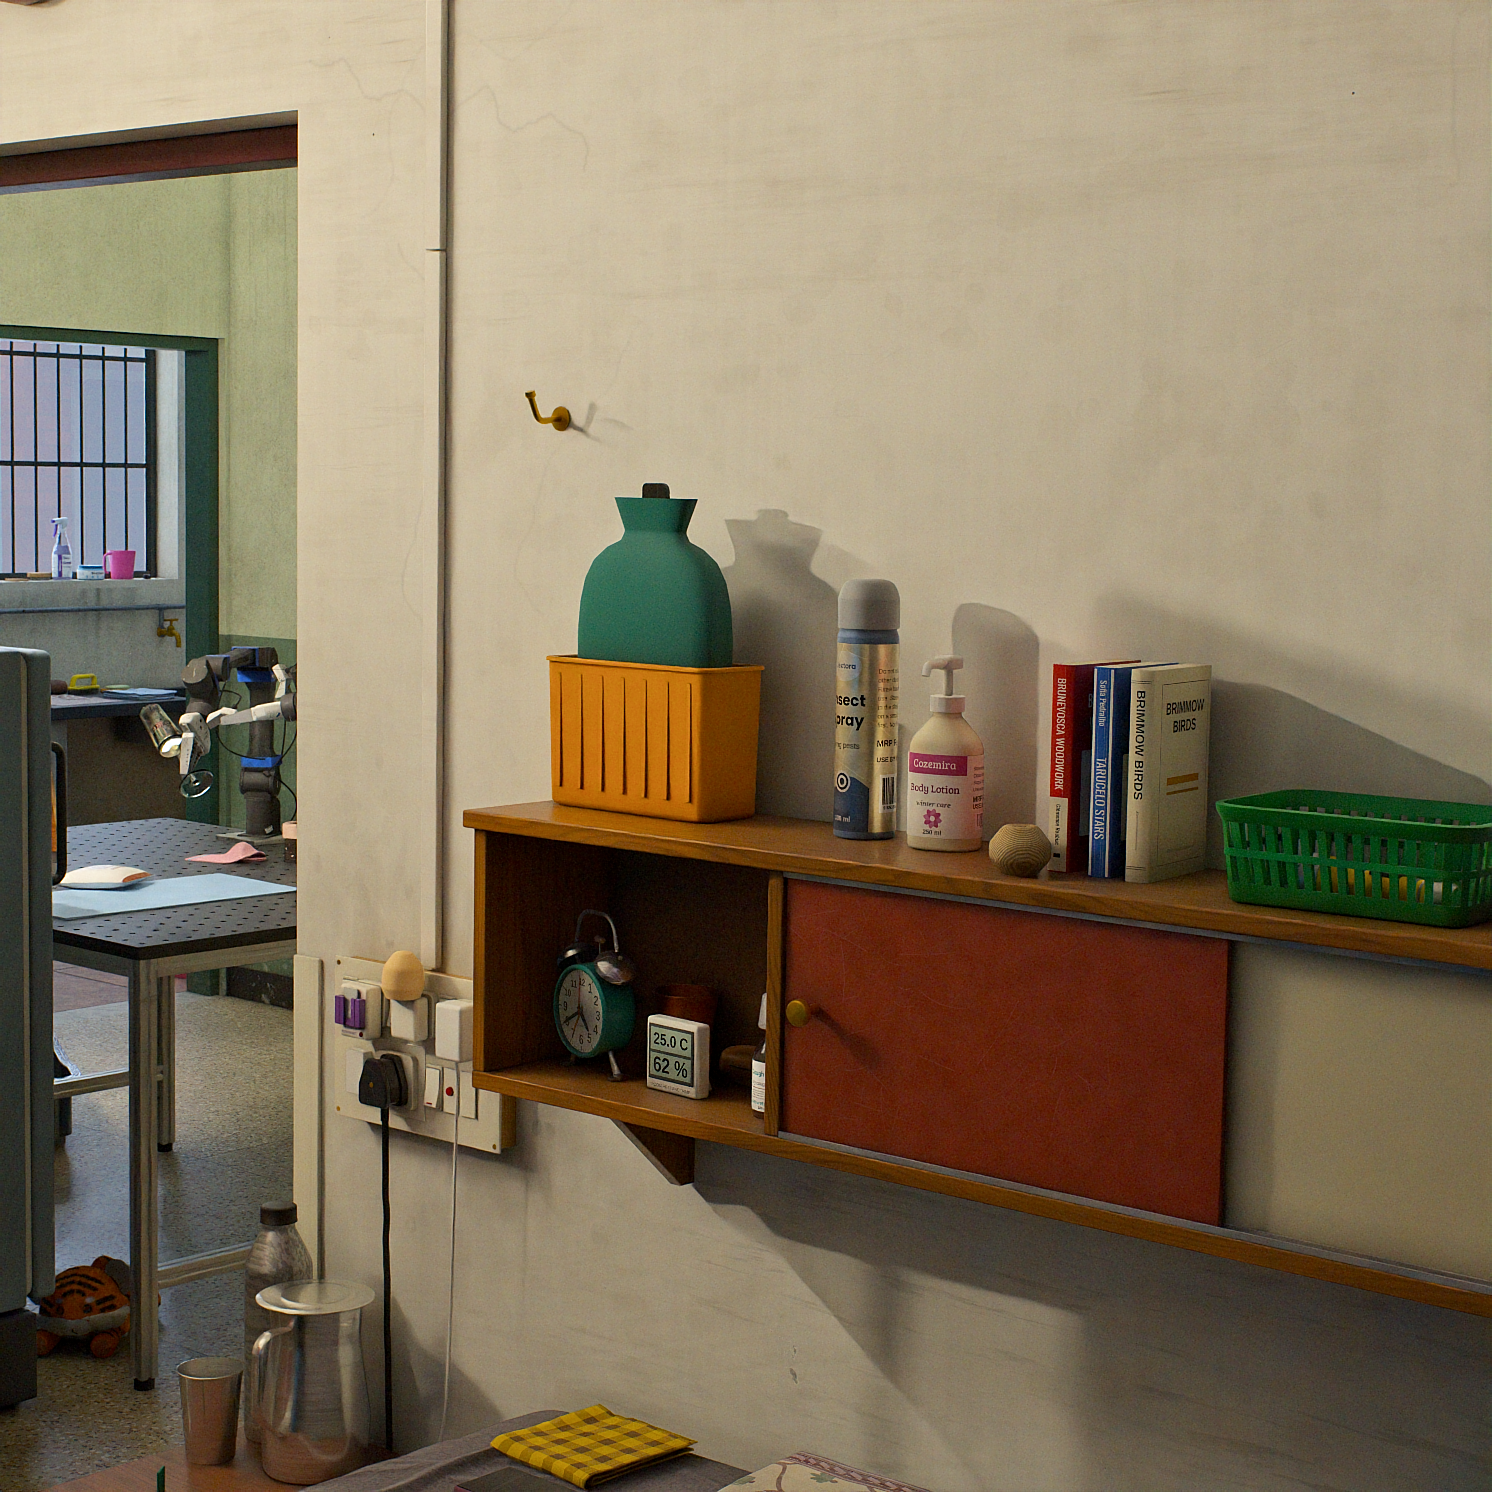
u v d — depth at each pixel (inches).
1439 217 86.77
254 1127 272.87
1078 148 95.43
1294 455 90.67
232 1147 264.64
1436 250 86.91
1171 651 94.25
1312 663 90.73
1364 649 89.45
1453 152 86.32
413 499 118.82
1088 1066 88.38
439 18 115.22
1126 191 94.27
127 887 216.15
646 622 104.67
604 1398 114.64
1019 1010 90.03
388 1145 119.57
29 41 134.88
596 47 110.06
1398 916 82.19
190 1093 287.28
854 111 101.74
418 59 116.86
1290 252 90.30
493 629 116.07
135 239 321.78
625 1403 113.85
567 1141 115.11
